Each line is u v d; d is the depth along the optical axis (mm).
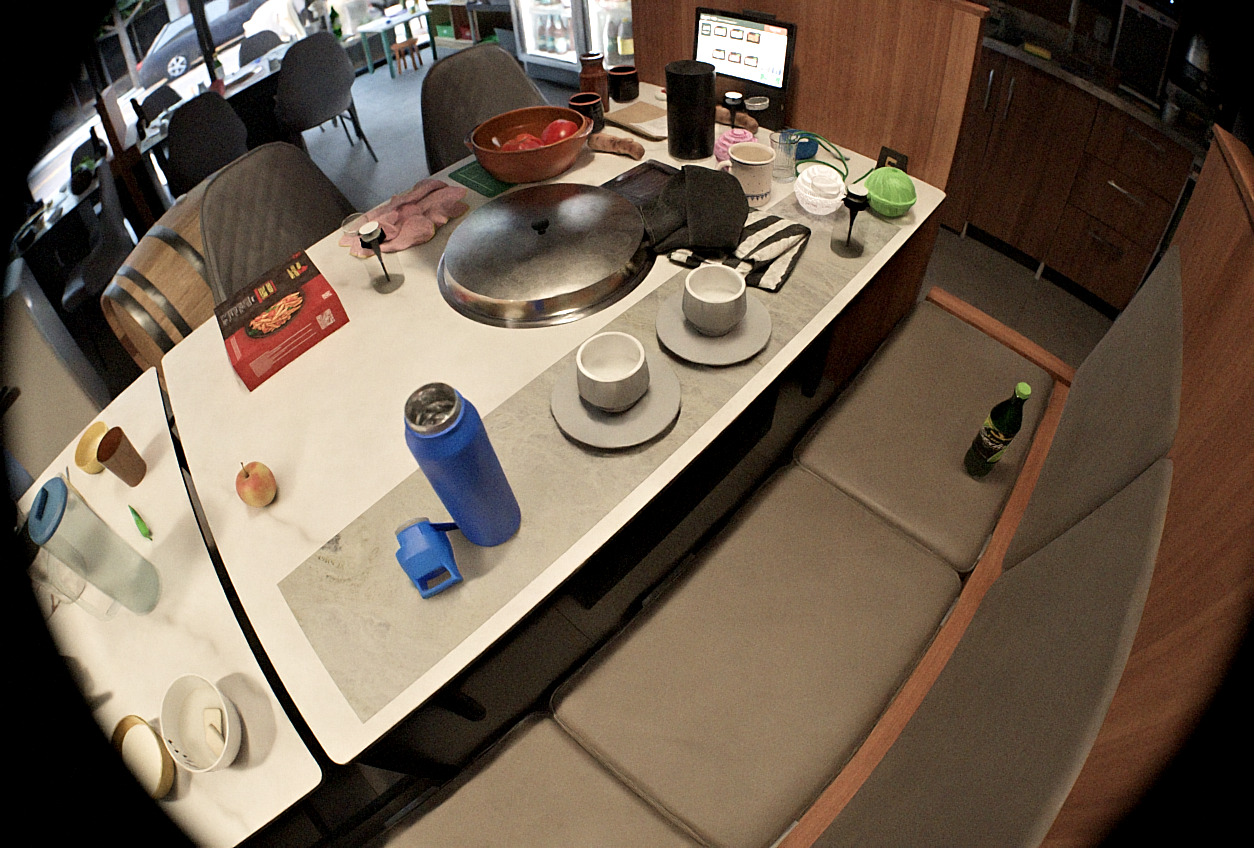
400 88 3790
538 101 1605
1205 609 234
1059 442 874
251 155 1089
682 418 725
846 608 821
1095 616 396
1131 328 781
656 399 724
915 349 1167
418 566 547
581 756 687
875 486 958
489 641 543
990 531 887
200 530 619
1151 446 488
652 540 1301
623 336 700
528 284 854
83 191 1800
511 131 1224
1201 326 483
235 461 696
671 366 783
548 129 1148
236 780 397
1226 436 320
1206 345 446
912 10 878
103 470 676
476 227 968
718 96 1365
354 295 926
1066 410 946
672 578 928
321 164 2996
